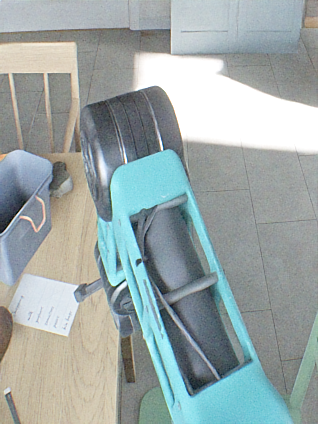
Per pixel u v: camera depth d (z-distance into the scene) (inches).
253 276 80.91
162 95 20.17
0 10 129.08
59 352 34.79
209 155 102.21
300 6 129.38
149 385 65.28
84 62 124.27
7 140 99.46
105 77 120.00
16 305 37.13
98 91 115.41
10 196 41.38
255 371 15.88
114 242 22.32
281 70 129.18
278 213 91.90
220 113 113.17
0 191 40.03
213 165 100.08
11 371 33.03
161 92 20.32
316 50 138.78
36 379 32.93
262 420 14.82
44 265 40.40
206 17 126.30
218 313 17.57
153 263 17.59
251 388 15.47
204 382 15.75
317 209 93.48
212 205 91.94
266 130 110.03
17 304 37.21
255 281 80.20
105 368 34.41
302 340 72.81
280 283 80.32
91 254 41.91
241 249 84.90
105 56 127.19
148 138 19.13
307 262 83.97
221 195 94.07
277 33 131.67
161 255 17.61
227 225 88.66
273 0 127.44
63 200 46.18
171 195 18.49
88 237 43.26
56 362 34.16
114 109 19.19
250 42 132.78
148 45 133.03
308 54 136.80
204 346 16.27
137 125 19.09
